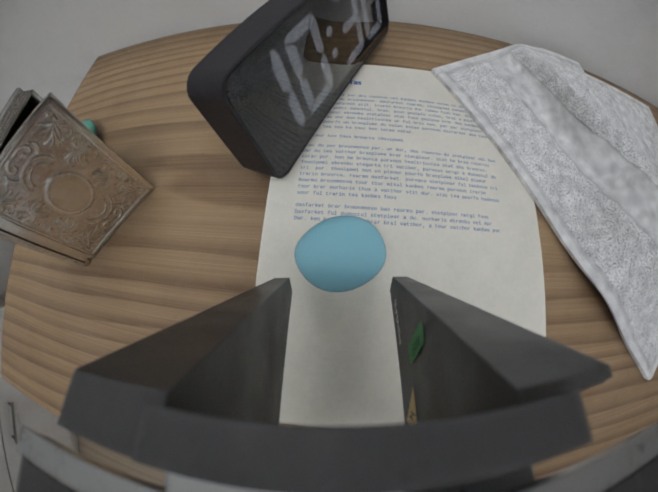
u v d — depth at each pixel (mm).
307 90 144
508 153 169
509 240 157
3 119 81
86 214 136
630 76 188
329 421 133
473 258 154
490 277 151
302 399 137
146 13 197
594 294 145
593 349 135
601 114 137
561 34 183
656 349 125
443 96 187
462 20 205
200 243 161
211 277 156
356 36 162
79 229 137
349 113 183
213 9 208
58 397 133
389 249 157
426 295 87
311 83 145
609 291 130
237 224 164
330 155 174
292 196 167
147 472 775
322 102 162
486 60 194
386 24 190
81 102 207
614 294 129
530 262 153
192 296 153
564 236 151
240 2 204
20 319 148
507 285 149
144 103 197
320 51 139
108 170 133
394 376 139
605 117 136
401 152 174
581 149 161
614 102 188
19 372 135
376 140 177
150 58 215
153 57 215
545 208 158
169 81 202
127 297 153
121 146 185
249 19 112
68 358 141
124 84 207
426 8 201
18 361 138
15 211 91
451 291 150
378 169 171
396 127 179
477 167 170
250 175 173
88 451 780
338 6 132
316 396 137
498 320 58
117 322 149
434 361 64
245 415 59
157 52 217
